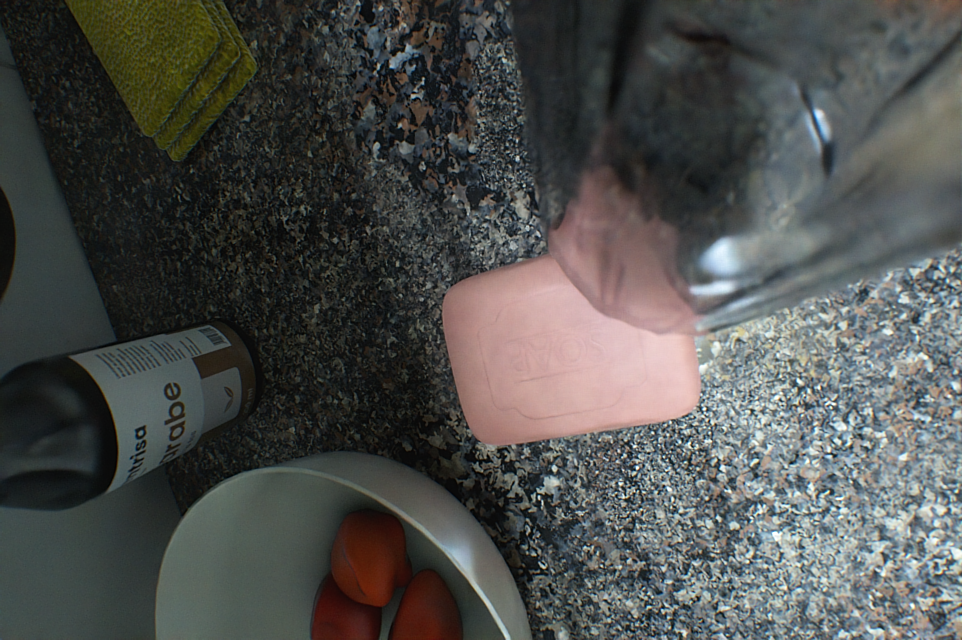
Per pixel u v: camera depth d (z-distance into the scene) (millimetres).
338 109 200
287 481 203
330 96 200
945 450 151
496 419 169
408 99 190
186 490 263
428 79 186
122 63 208
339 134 202
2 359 219
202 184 228
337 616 199
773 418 166
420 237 197
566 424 162
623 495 186
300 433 232
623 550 190
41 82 251
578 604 199
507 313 162
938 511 154
